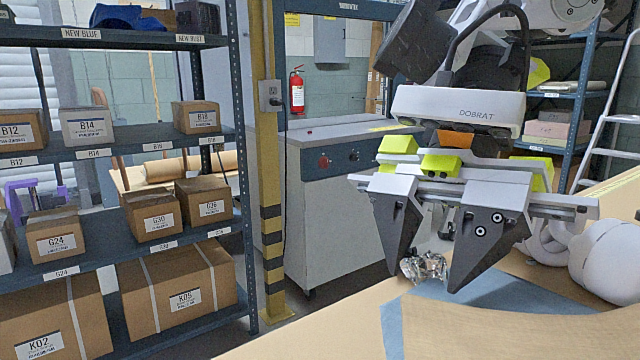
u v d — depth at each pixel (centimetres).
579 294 28.0
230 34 116.7
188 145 117.4
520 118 23.4
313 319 25.3
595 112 268.1
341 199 160.7
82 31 94.8
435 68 31.3
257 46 128.2
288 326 24.7
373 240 179.7
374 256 183.0
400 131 172.6
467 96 25.3
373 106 434.4
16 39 121.0
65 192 229.8
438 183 30.0
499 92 24.3
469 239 26.0
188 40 110.1
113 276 195.2
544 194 24.8
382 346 22.8
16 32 87.6
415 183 30.7
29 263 107.4
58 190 227.4
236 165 203.0
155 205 119.8
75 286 120.2
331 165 152.8
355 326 24.6
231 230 133.7
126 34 100.7
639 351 21.3
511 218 24.4
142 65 297.9
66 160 99.4
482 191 26.3
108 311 145.0
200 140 119.2
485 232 25.3
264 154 139.8
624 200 47.9
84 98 280.4
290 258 168.6
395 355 21.2
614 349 21.7
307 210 151.0
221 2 331.0
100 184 285.5
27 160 94.4
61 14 261.1
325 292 179.8
